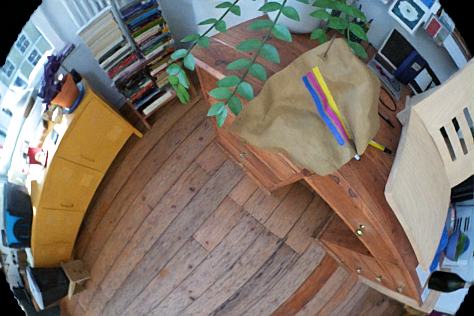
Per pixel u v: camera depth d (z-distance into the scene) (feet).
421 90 1.037
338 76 0.723
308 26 1.008
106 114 2.234
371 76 0.613
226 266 2.988
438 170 0.622
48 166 1.367
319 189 1.360
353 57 0.589
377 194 0.857
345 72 0.673
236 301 2.788
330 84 0.804
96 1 0.875
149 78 2.598
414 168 0.637
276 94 0.892
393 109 1.038
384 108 1.030
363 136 0.786
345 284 2.801
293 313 2.678
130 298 2.648
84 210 2.692
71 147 1.774
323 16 0.667
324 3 0.586
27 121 1.000
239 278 2.928
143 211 3.212
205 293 2.825
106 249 2.936
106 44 1.334
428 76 0.818
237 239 3.124
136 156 3.501
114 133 2.689
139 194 3.296
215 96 0.938
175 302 2.729
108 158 2.875
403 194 0.610
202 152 3.522
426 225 0.549
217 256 3.037
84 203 2.626
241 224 3.194
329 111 0.918
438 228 0.521
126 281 2.770
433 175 0.618
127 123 2.884
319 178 1.220
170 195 3.307
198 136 3.607
